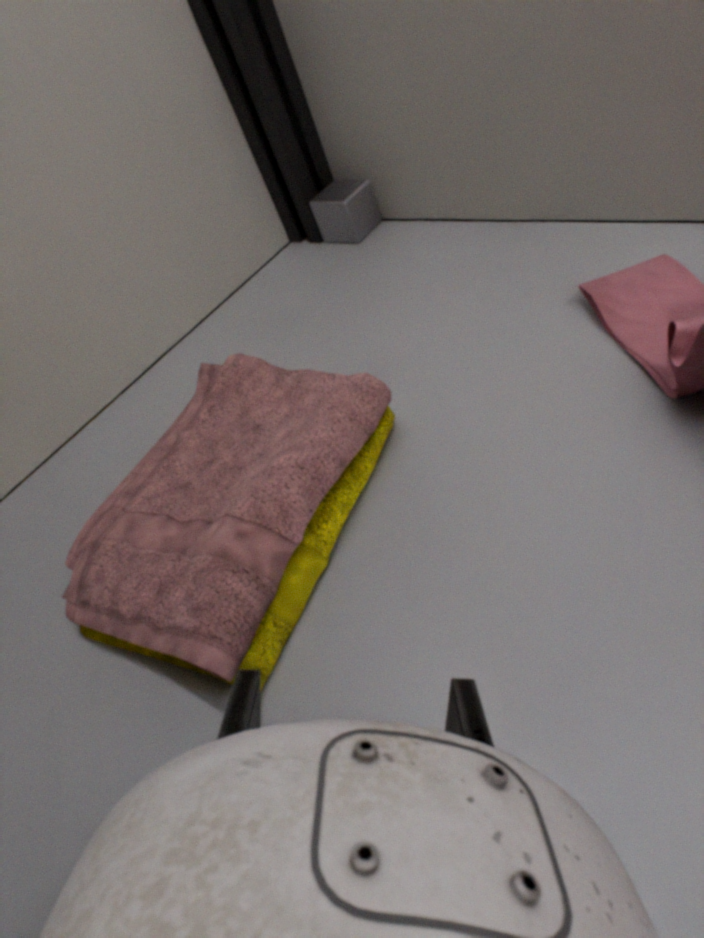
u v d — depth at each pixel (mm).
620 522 232
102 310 407
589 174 363
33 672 278
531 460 267
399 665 221
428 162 423
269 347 409
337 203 453
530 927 54
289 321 425
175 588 237
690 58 293
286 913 53
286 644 244
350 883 55
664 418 259
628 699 189
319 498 249
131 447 381
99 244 394
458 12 340
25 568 333
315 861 57
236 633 217
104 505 302
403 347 358
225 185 455
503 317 345
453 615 228
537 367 307
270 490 244
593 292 311
